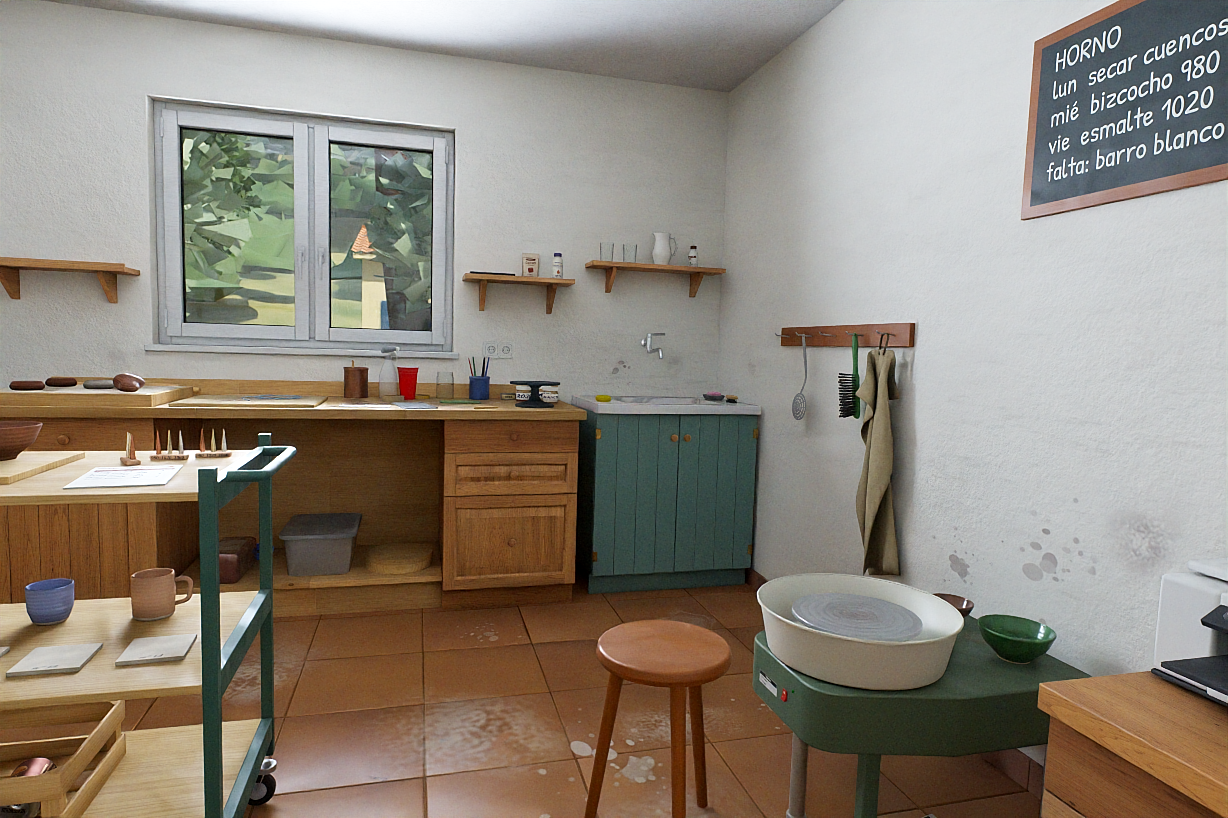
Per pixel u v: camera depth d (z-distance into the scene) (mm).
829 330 2843
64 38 3042
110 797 1458
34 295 3099
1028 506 1936
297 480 3414
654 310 3829
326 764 1940
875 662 1550
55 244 3102
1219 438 1476
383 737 2081
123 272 3064
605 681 2473
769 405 3367
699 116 3795
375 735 2090
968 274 2153
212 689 1273
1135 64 1637
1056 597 1849
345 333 3489
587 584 3481
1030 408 1932
